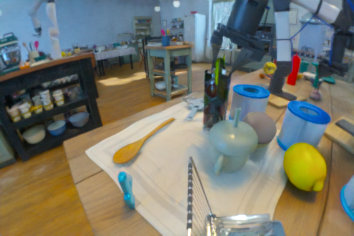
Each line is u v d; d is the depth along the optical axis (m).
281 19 0.471
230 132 0.240
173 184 0.264
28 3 3.406
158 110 0.531
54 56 1.314
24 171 1.194
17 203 0.870
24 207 0.856
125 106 2.522
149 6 6.668
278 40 0.514
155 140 0.382
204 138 0.381
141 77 4.203
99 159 0.321
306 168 0.196
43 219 0.810
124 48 4.812
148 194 0.246
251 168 0.283
